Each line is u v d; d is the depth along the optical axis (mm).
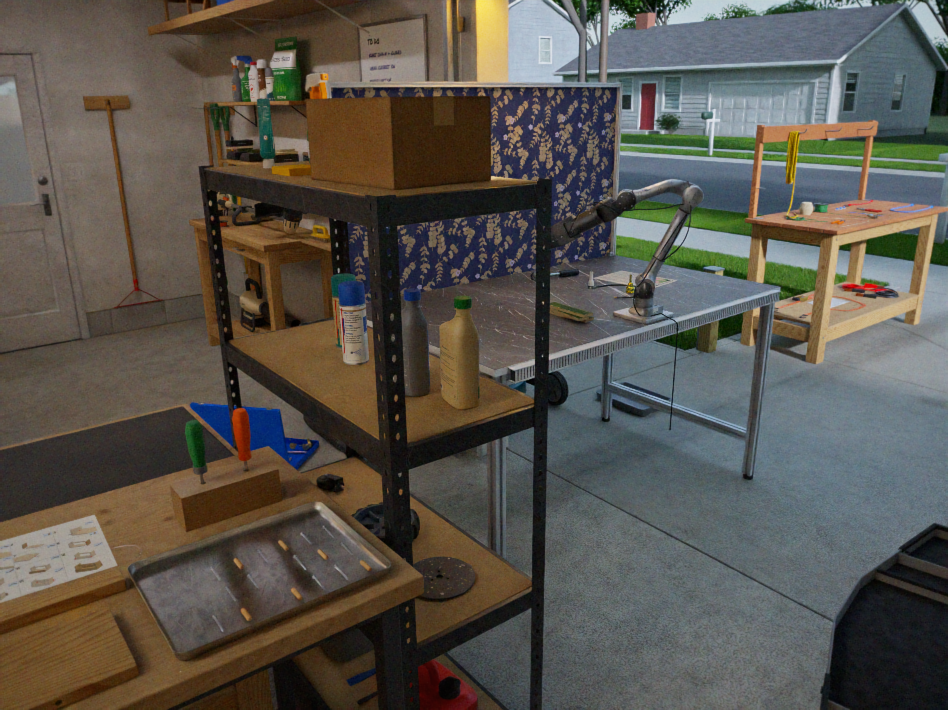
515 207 1450
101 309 5659
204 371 4919
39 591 1228
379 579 1254
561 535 3021
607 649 2389
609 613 2557
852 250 5962
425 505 2147
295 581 1246
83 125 5283
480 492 3361
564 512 3189
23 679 1012
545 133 3369
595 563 2835
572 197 3572
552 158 3432
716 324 5112
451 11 3080
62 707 988
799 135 4990
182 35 5529
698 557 2861
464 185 1439
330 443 3861
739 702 2166
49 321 5463
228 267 6050
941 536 1658
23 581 1254
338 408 1616
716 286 3183
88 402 4429
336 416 1580
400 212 1298
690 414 3611
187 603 1193
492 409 1600
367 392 1702
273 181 1589
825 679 1221
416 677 1600
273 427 3412
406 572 1272
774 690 2207
